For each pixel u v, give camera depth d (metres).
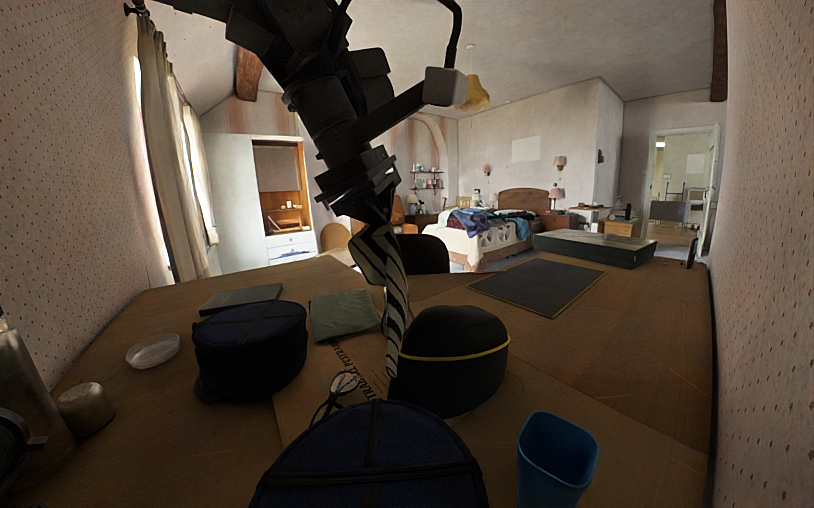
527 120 4.000
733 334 0.321
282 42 0.205
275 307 0.469
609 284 0.750
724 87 2.438
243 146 2.753
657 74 2.828
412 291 0.786
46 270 0.415
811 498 0.089
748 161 0.404
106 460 0.247
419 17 1.972
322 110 0.226
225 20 0.185
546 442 0.230
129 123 0.954
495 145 4.593
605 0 1.657
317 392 0.383
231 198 2.764
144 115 0.995
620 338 0.476
